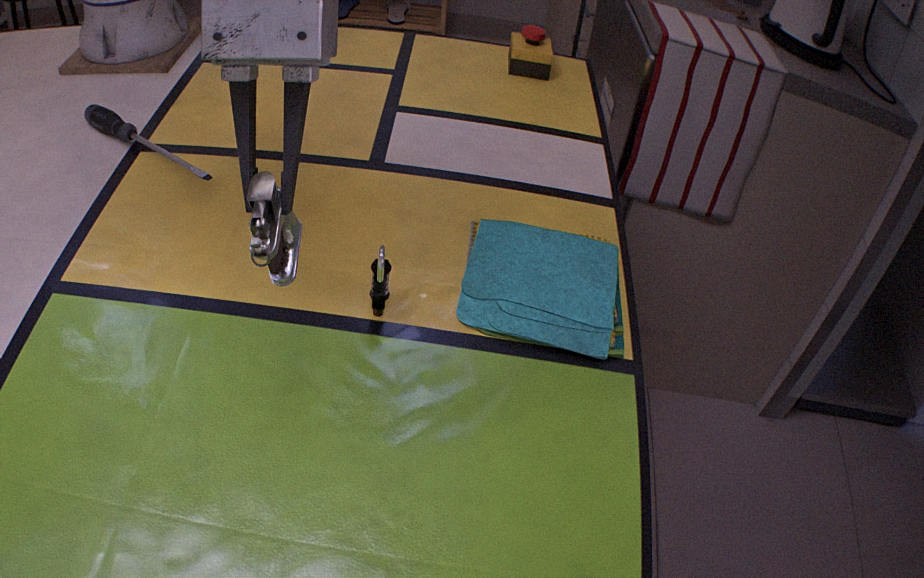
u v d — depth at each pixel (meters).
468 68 1.087
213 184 0.893
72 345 0.734
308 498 0.627
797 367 1.409
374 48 1.127
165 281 0.788
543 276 0.758
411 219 0.847
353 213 0.854
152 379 0.706
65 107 1.038
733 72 0.948
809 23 0.905
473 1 2.620
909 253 1.581
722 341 1.452
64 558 0.589
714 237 1.235
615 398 0.688
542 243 0.791
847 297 1.208
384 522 0.612
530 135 0.966
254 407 0.685
